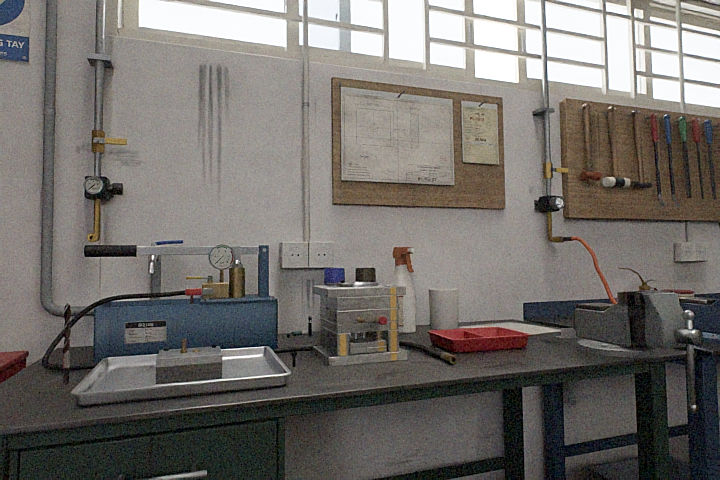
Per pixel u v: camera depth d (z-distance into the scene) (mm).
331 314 1078
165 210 1400
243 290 1256
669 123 1993
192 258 1418
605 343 1143
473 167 1742
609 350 1104
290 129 1538
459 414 1692
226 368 1003
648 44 2170
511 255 1800
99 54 1310
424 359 1088
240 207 1473
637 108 1999
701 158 2113
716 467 1199
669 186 2038
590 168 1831
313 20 1599
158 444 777
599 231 1950
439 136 1692
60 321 1297
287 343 1317
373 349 1062
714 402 1208
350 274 1582
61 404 775
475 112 1748
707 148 2130
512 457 1643
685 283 2100
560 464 1705
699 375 1211
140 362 1043
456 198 1711
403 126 1646
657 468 1133
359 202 1586
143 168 1386
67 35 1337
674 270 2081
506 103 1827
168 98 1419
